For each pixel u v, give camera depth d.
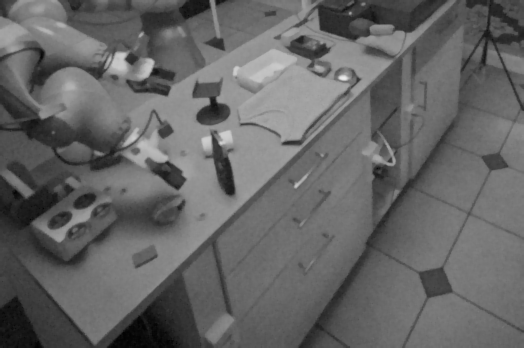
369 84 1.581
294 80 1.563
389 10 1.920
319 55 1.737
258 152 1.286
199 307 1.107
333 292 1.702
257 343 1.327
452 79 2.443
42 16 1.210
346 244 1.715
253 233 1.203
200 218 1.084
